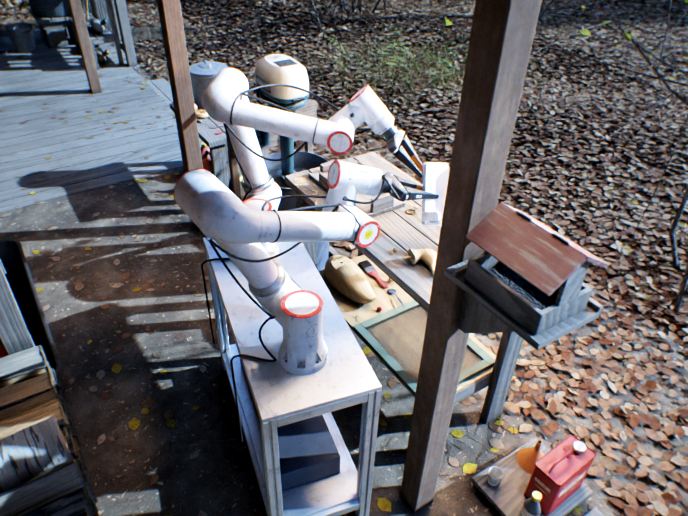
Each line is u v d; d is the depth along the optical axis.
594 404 2.602
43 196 3.862
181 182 1.400
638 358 3.023
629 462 2.356
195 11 8.254
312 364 1.667
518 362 2.761
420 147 5.025
